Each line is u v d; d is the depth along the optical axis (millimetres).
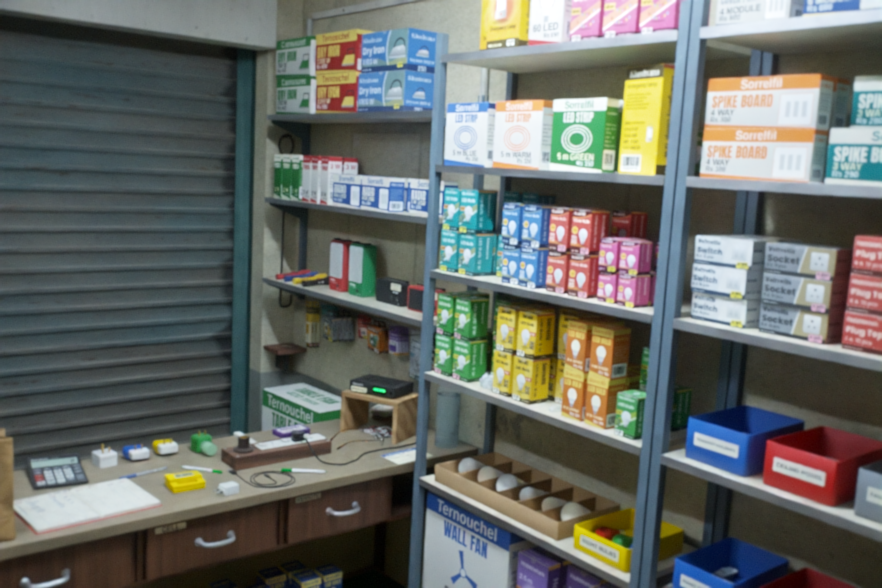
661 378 1912
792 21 1639
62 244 3273
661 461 1921
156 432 3600
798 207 1966
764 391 2054
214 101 3556
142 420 3566
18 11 2880
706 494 2191
